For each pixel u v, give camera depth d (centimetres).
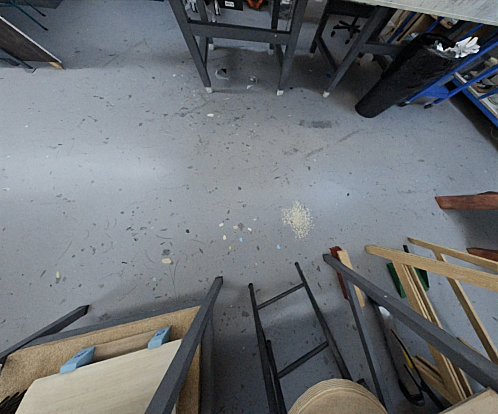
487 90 153.6
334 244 86.1
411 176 115.9
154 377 39.2
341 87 152.2
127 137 95.6
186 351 35.2
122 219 76.3
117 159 88.8
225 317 66.3
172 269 70.7
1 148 82.2
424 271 84.0
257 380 59.7
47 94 100.4
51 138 88.4
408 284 67.0
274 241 82.2
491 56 155.9
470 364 26.3
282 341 65.6
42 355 42.1
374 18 81.3
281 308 70.4
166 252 73.1
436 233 98.4
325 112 132.7
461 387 54.7
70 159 85.0
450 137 143.3
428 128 144.3
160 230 76.6
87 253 68.7
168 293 66.9
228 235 80.2
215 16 176.0
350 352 67.3
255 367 61.2
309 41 183.1
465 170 127.2
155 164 90.8
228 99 122.4
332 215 93.3
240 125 112.9
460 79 159.9
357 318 58.3
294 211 90.9
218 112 115.1
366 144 123.4
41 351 42.4
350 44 195.4
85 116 97.6
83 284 64.2
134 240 73.3
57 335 46.6
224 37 83.4
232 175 95.0
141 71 121.7
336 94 146.1
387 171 114.5
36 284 62.2
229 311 67.3
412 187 111.5
